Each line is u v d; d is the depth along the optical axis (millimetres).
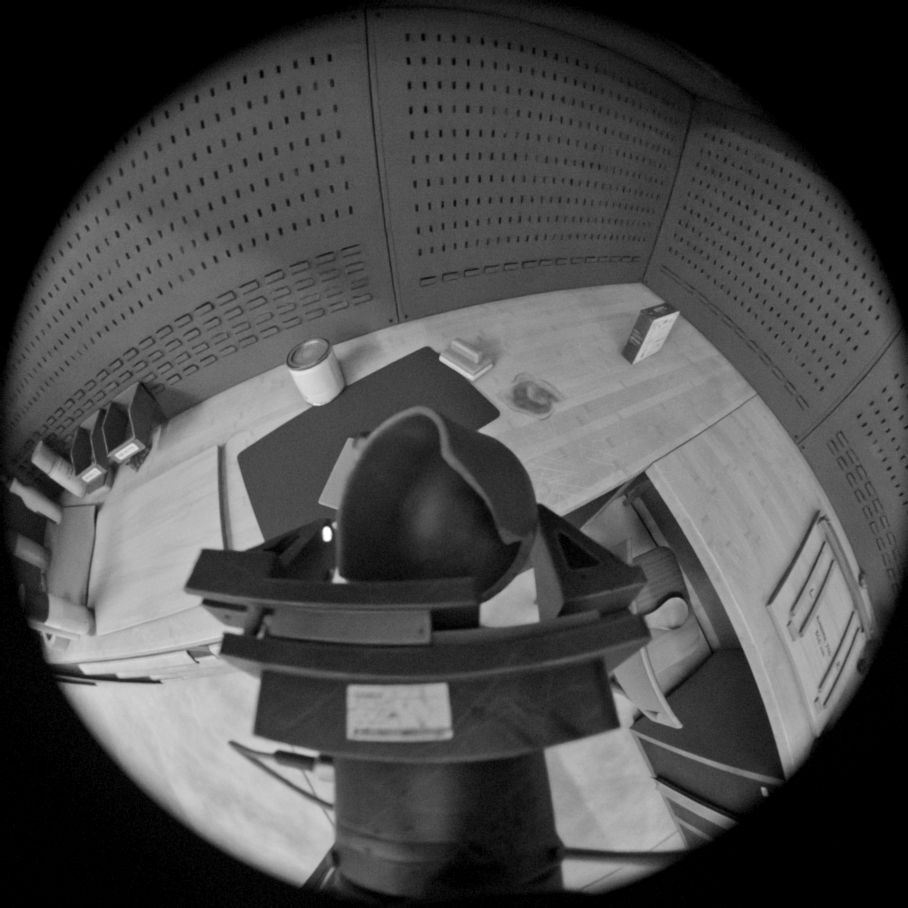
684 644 721
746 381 641
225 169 265
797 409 500
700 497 467
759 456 512
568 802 720
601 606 97
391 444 137
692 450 520
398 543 148
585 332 694
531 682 54
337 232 460
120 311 321
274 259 444
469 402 567
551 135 407
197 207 288
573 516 629
